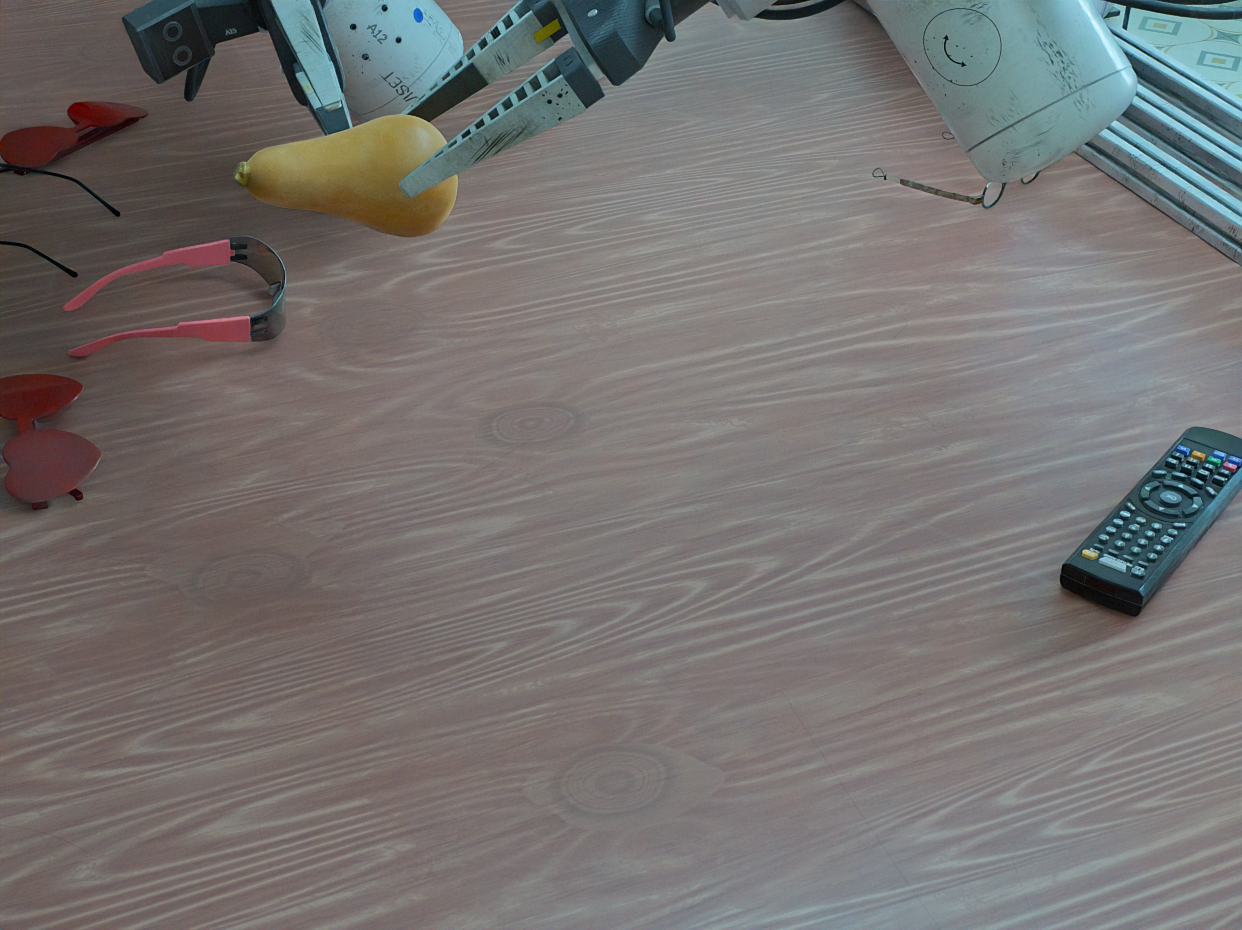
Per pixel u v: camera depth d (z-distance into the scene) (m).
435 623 1.216
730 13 1.131
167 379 1.430
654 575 1.262
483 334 1.495
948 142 1.791
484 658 1.191
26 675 1.166
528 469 1.353
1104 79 1.111
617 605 1.236
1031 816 1.098
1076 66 1.104
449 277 1.563
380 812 1.084
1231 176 1.705
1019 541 1.304
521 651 1.198
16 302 1.511
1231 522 1.329
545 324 1.510
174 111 1.791
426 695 1.163
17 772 1.100
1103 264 1.615
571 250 1.605
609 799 1.098
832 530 1.308
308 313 1.511
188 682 1.165
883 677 1.189
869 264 1.602
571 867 1.055
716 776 1.115
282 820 1.077
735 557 1.280
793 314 1.534
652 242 1.621
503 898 1.036
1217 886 1.059
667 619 1.227
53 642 1.190
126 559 1.258
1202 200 1.645
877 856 1.069
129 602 1.223
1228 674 1.202
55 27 1.936
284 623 1.212
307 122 1.782
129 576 1.244
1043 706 1.172
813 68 1.915
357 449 1.366
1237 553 1.301
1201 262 1.623
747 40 1.965
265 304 1.520
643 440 1.386
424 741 1.131
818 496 1.338
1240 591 1.269
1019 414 1.429
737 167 1.737
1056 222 1.672
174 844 1.060
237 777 1.102
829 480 1.354
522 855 1.061
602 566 1.268
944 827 1.089
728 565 1.273
